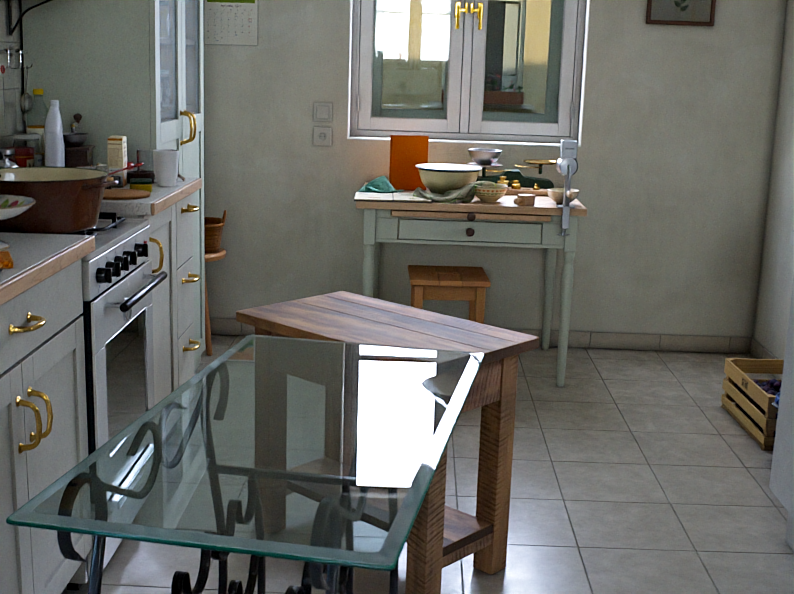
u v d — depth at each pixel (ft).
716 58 15.694
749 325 16.556
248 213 16.383
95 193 8.273
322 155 16.161
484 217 14.079
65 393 7.825
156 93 11.790
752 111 15.846
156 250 10.423
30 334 6.991
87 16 11.594
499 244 14.262
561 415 13.471
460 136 16.272
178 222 11.218
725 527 10.307
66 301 7.697
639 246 16.333
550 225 14.188
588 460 11.965
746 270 16.370
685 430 13.045
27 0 11.573
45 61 11.711
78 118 11.585
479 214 14.073
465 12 15.824
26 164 10.877
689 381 15.089
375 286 16.334
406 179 15.293
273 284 16.614
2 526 6.670
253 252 16.513
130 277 9.139
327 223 16.384
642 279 16.443
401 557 9.504
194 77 14.227
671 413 13.671
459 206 14.042
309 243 16.459
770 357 15.654
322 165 16.193
